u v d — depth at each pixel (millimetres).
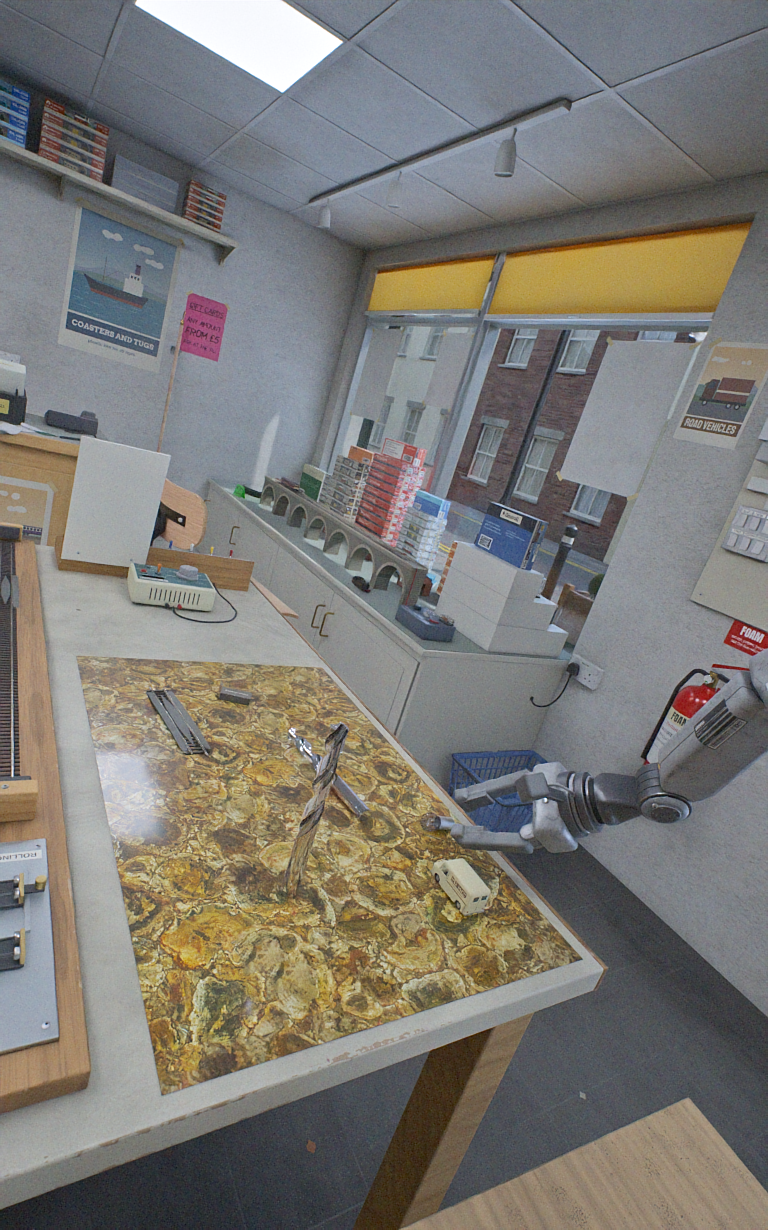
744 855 1899
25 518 2289
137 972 474
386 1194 750
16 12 2451
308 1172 1111
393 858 686
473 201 2946
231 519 3970
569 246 2790
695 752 548
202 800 687
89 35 2466
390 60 2030
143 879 559
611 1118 1372
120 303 3754
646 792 602
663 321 2377
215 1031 447
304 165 3129
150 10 2158
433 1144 690
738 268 2083
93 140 3227
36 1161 349
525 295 2993
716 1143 600
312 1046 457
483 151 2441
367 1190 1110
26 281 3502
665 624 2186
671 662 2154
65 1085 380
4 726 680
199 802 682
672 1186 549
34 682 785
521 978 576
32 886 486
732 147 1943
